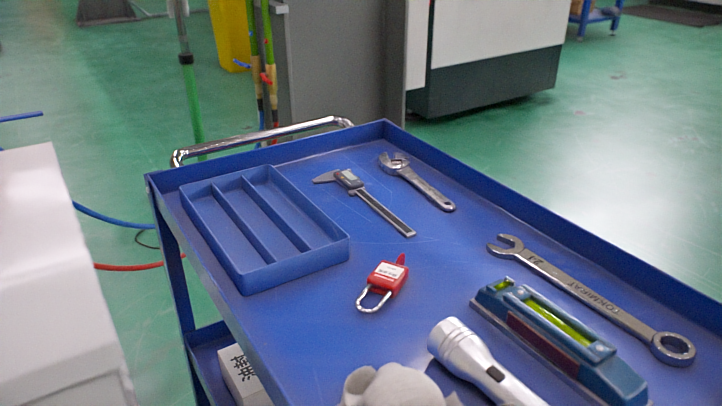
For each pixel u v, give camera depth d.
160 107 3.595
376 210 0.815
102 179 2.694
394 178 0.914
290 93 1.701
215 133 3.206
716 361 0.557
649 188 2.596
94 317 0.385
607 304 0.621
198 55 4.739
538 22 3.339
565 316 0.550
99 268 1.453
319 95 1.904
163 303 1.880
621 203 2.472
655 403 0.512
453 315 0.617
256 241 0.710
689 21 5.831
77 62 4.542
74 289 0.384
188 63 2.287
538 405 0.471
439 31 2.966
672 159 2.874
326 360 0.559
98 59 4.624
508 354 0.565
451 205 0.819
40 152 0.548
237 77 4.175
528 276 0.680
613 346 0.513
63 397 0.389
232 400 0.924
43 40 5.210
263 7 1.544
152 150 2.996
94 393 0.402
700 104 3.606
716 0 6.144
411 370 0.489
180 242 0.734
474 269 0.693
